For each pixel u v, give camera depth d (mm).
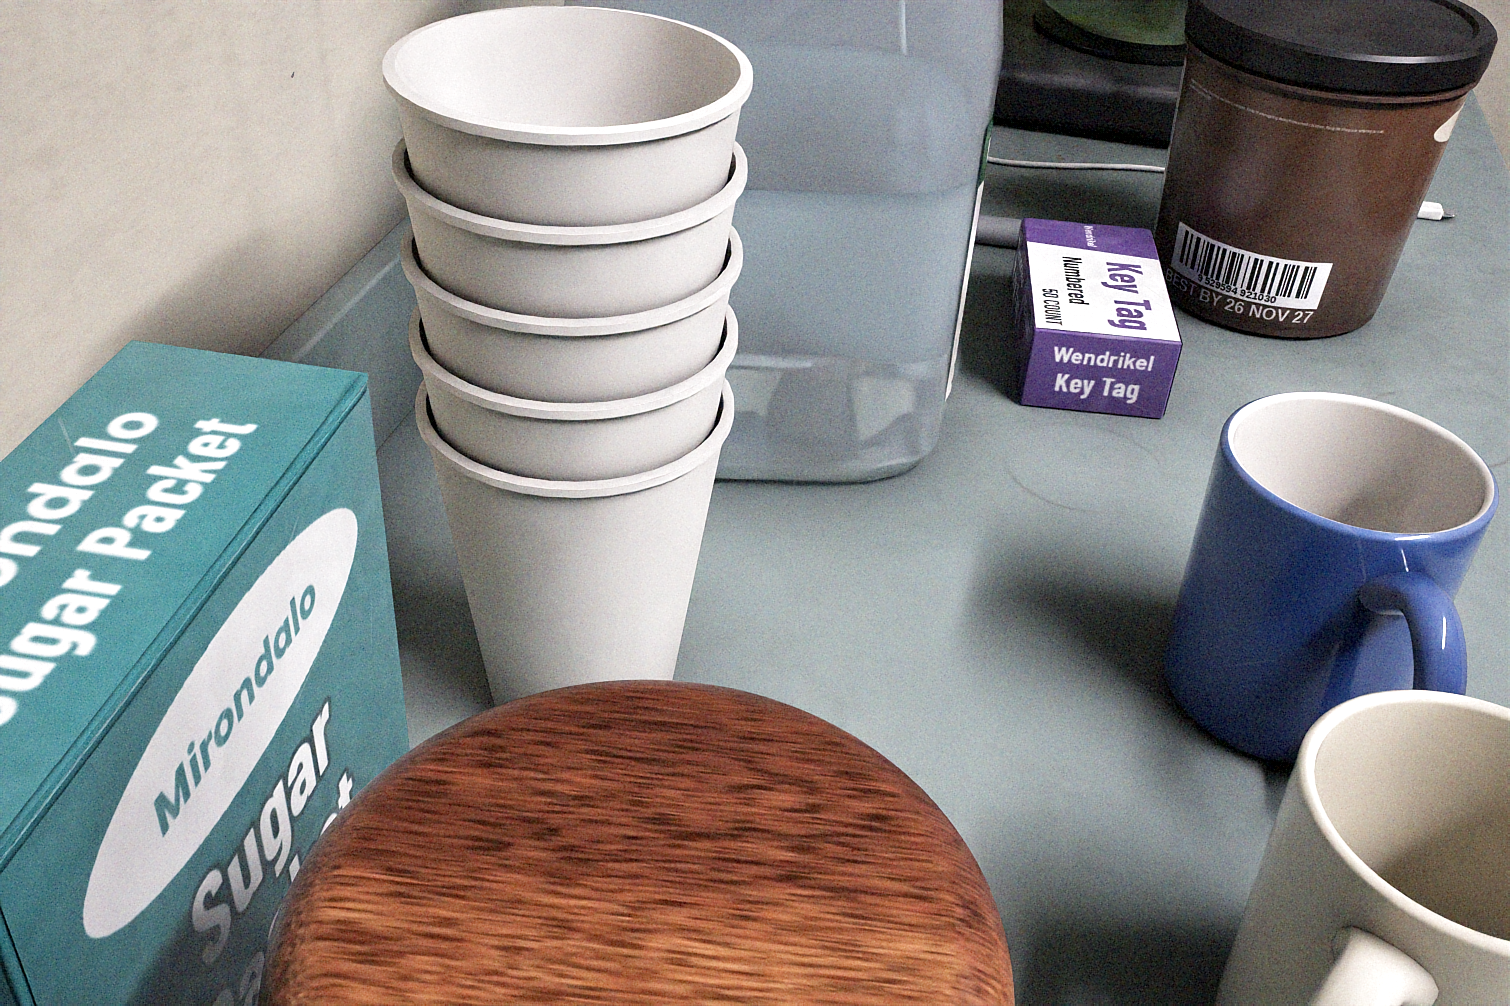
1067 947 409
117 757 210
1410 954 309
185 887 237
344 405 273
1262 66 632
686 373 383
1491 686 508
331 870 197
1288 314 691
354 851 200
